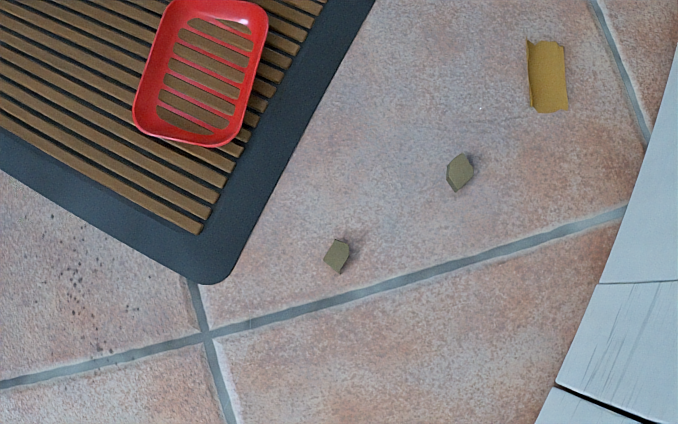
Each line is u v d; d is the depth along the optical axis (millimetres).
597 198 399
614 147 405
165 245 379
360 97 403
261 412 370
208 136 383
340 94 402
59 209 384
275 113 392
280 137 392
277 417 370
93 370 369
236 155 383
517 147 402
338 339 379
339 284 384
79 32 393
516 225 394
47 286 376
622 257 355
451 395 376
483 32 414
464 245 391
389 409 373
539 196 397
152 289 379
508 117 405
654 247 317
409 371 377
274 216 389
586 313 368
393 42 410
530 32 415
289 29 397
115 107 384
